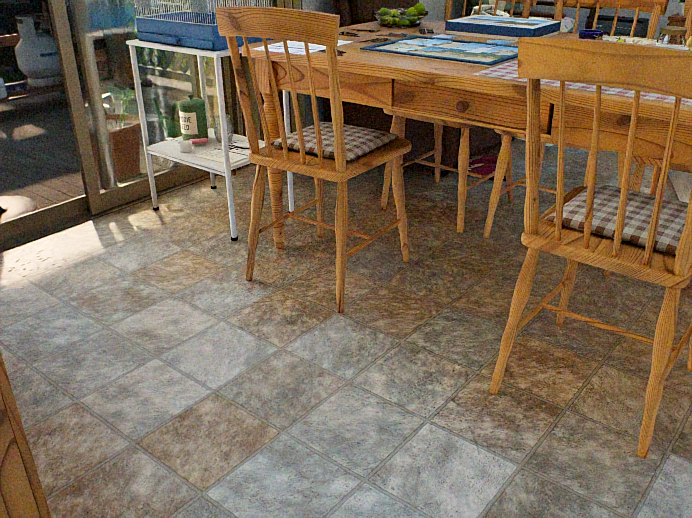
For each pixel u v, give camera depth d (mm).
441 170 3212
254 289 2261
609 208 1605
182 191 3105
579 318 1753
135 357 1910
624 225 1520
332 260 2451
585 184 2297
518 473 1491
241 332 2023
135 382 1805
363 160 2058
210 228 2721
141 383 1800
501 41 2216
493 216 2577
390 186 3134
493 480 1473
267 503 1421
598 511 1389
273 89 1938
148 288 2275
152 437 1609
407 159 3280
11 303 2191
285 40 1814
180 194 3070
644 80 1199
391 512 1396
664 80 1180
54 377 1827
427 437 1601
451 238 2611
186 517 1388
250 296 2219
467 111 1811
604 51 1225
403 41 2204
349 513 1395
